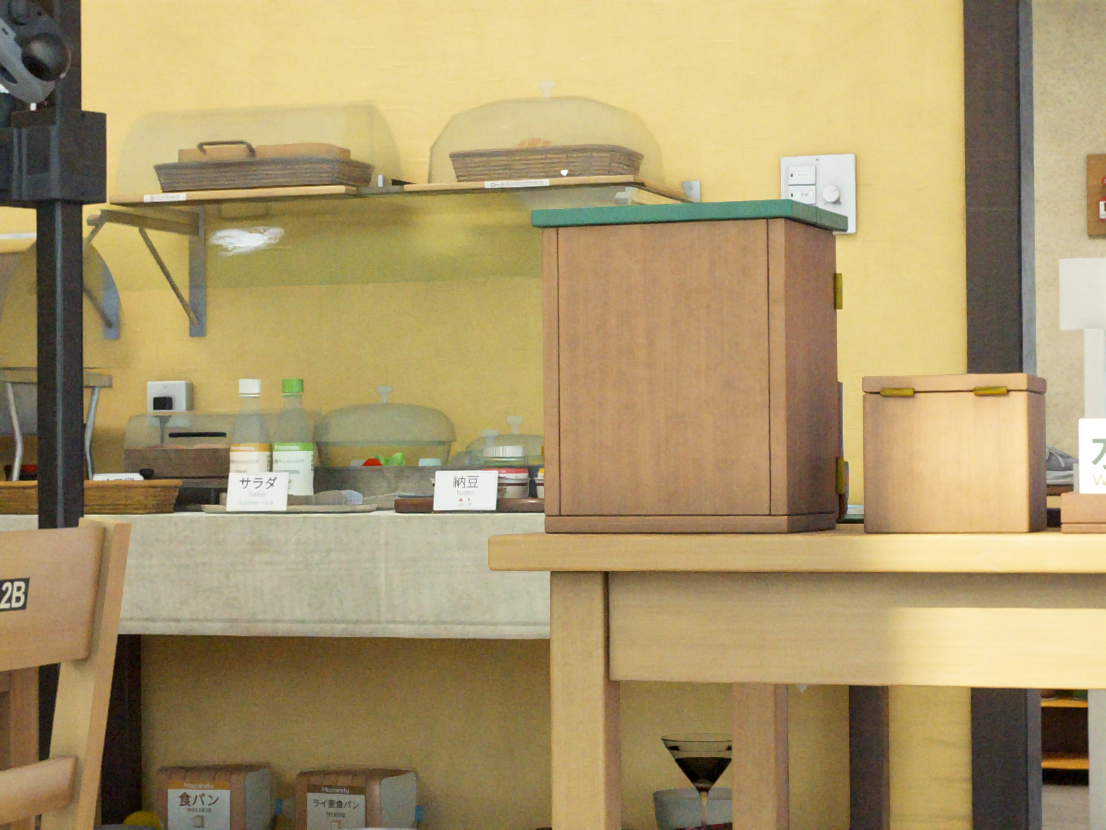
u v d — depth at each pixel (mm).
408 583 3722
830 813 4282
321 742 4556
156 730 4652
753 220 1749
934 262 4244
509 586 3677
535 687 4439
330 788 4265
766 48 4333
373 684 4528
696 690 4353
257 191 4273
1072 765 7379
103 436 4692
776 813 2167
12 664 2258
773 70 4329
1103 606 1676
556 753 1778
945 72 4243
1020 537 1655
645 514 1771
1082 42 7762
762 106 4334
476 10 4489
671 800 4059
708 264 1759
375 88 4543
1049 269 7781
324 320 4566
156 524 3843
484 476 3759
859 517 2039
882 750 4158
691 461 1761
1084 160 7755
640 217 1771
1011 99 4196
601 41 4420
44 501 2993
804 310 1780
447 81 4503
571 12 4437
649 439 1771
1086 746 7707
